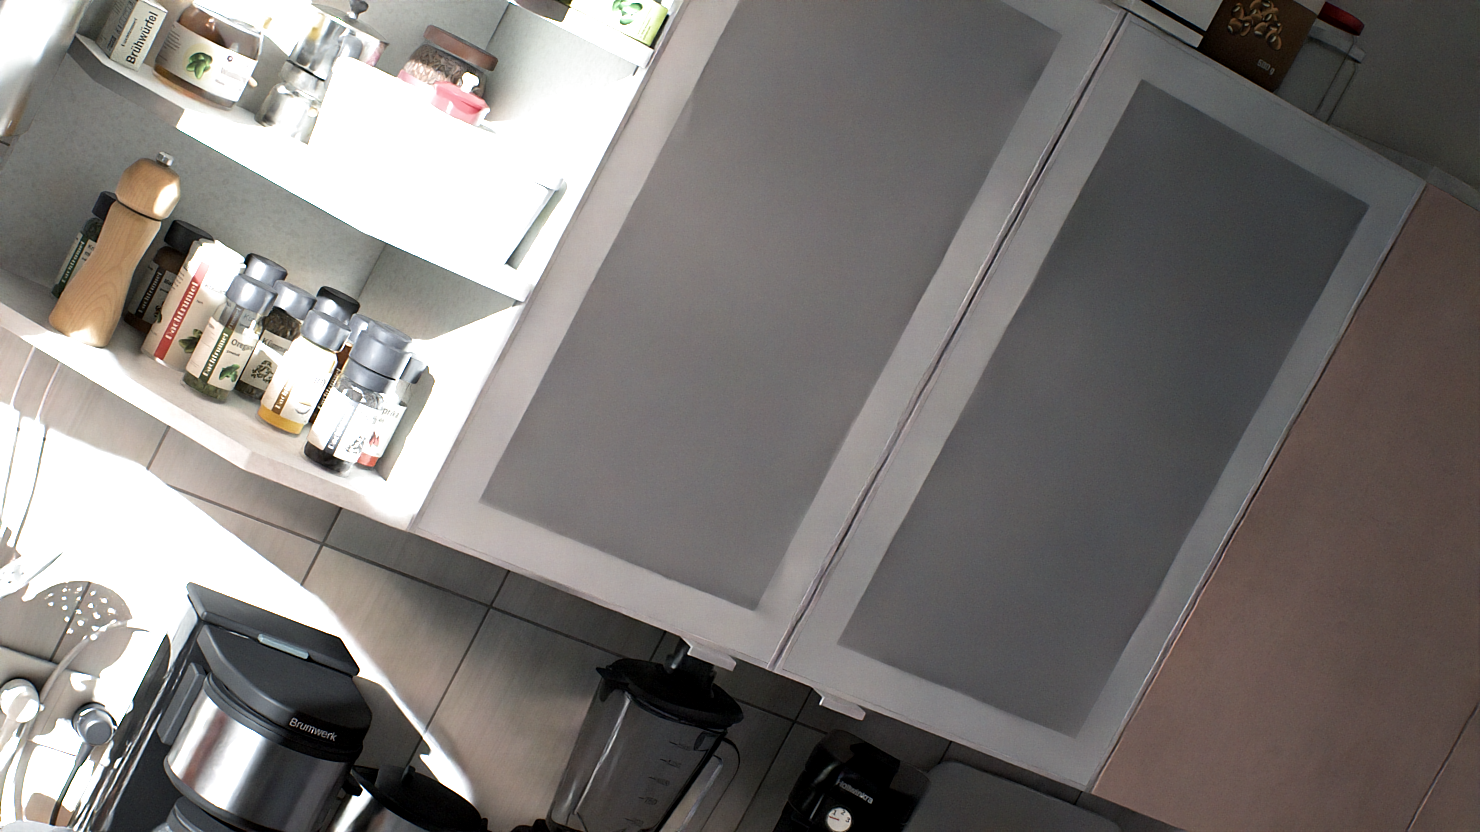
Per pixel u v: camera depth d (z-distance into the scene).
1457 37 3.254
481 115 2.478
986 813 3.326
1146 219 2.729
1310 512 2.917
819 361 2.639
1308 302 2.834
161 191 2.508
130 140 2.674
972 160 2.635
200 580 2.860
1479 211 2.881
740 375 2.612
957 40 2.590
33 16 2.231
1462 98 3.284
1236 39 2.758
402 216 2.451
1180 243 2.753
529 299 2.505
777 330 2.612
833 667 2.752
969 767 3.287
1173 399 2.808
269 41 2.696
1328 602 2.964
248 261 2.701
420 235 2.448
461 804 2.874
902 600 2.758
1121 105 2.678
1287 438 2.877
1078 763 2.904
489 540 2.565
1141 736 2.924
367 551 2.921
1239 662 2.943
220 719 2.584
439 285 2.666
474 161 2.453
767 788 3.204
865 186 2.600
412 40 2.750
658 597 2.652
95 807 2.726
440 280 2.668
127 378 2.485
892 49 2.567
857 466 2.691
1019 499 2.774
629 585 2.636
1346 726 3.027
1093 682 2.879
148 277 2.676
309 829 2.626
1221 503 2.871
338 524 2.899
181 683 2.683
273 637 2.715
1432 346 2.911
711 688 3.022
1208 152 2.733
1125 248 2.730
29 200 2.655
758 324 2.602
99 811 2.715
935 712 2.815
